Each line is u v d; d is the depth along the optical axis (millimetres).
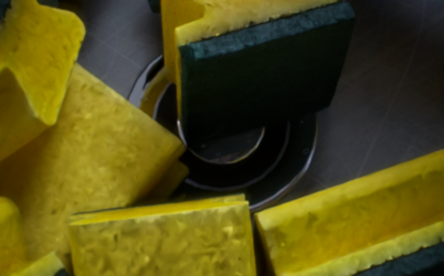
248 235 401
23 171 451
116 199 448
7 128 412
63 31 443
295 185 499
